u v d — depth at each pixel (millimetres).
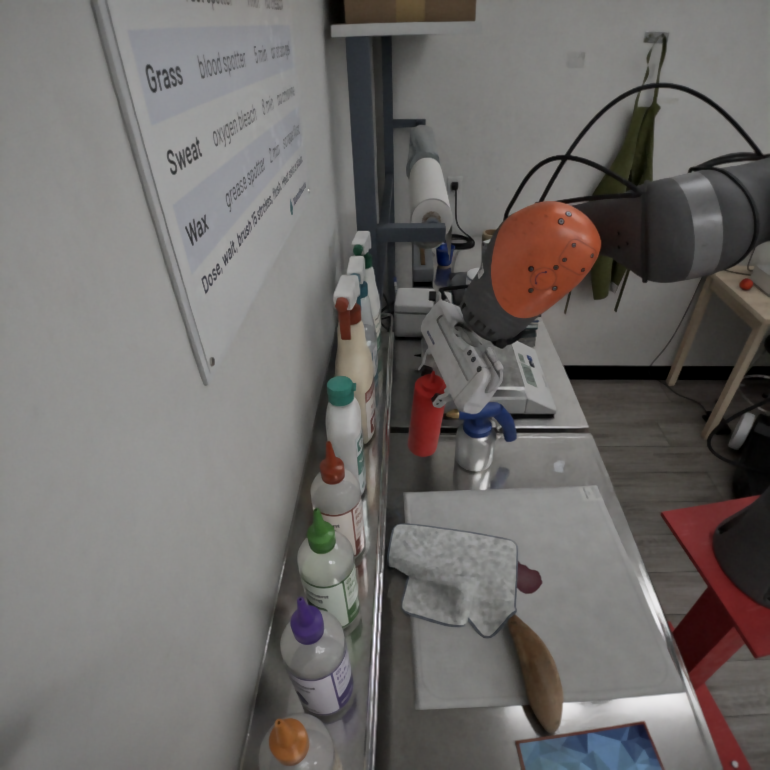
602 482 1110
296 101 572
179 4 269
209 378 329
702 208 548
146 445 254
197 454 318
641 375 2854
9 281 161
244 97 388
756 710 1457
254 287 424
